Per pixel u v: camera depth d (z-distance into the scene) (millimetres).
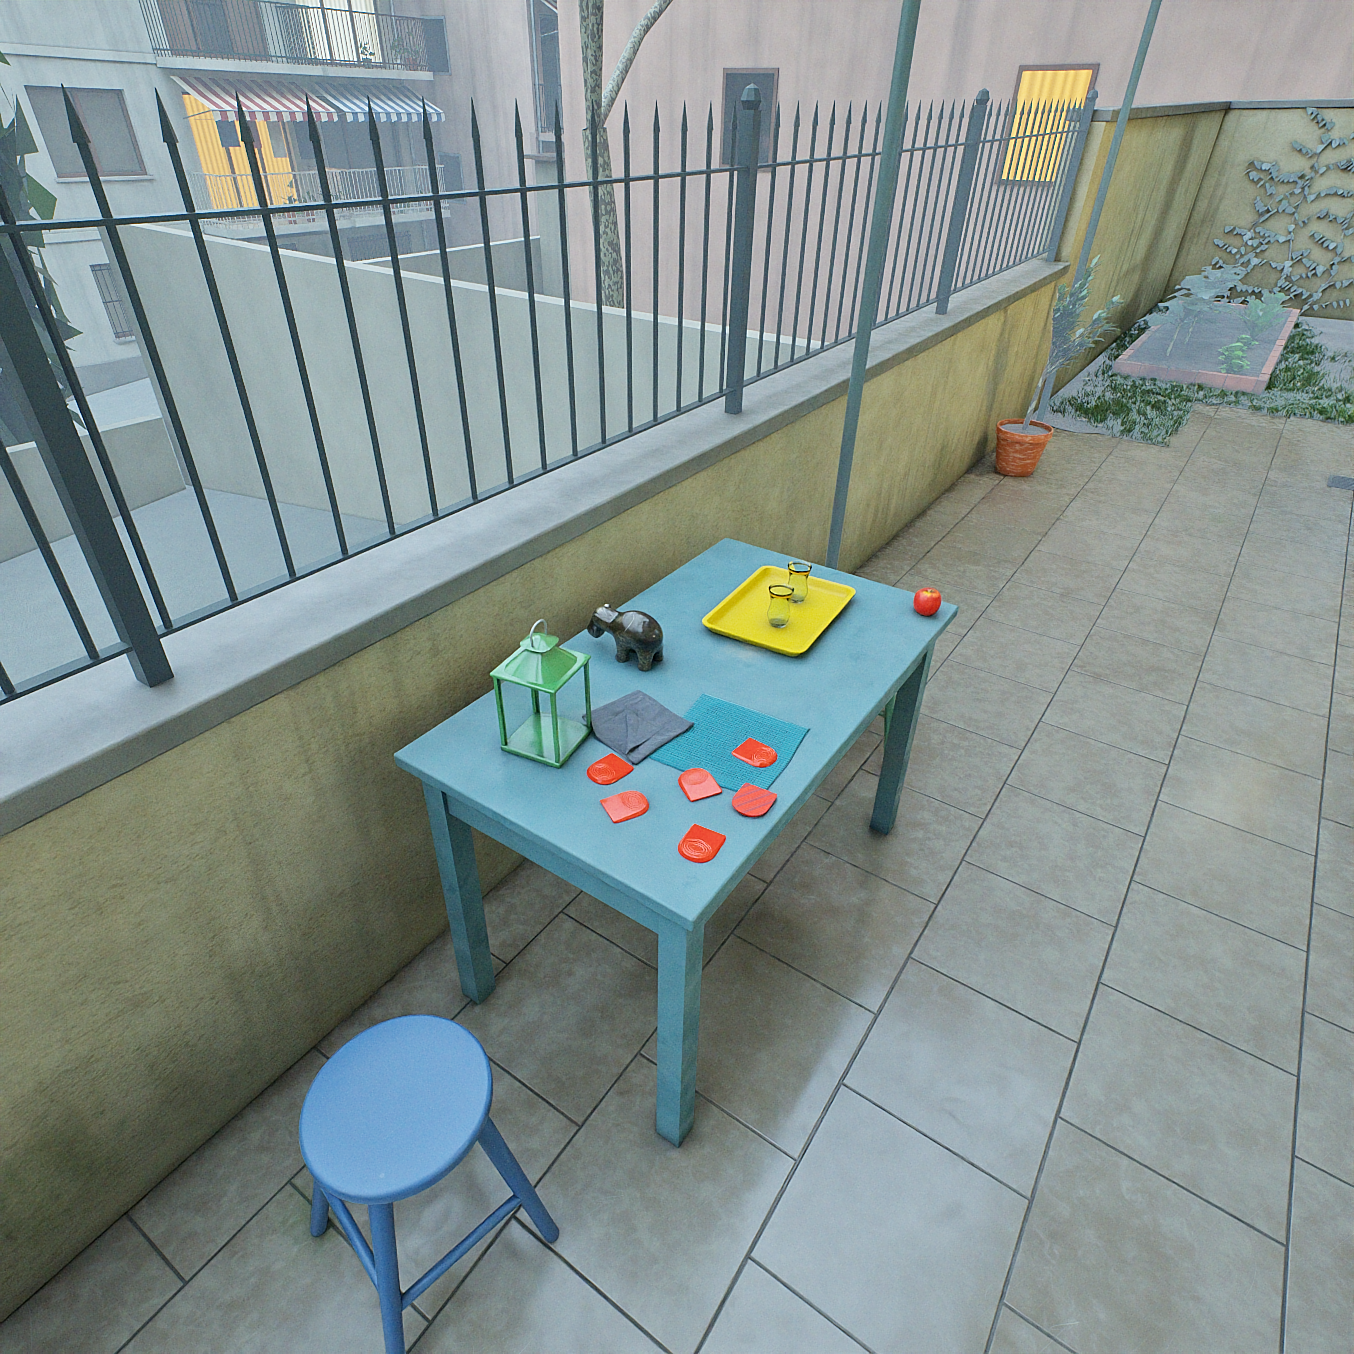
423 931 2094
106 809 1328
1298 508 4527
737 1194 1666
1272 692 3118
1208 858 2429
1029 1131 1780
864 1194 1671
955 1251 1596
